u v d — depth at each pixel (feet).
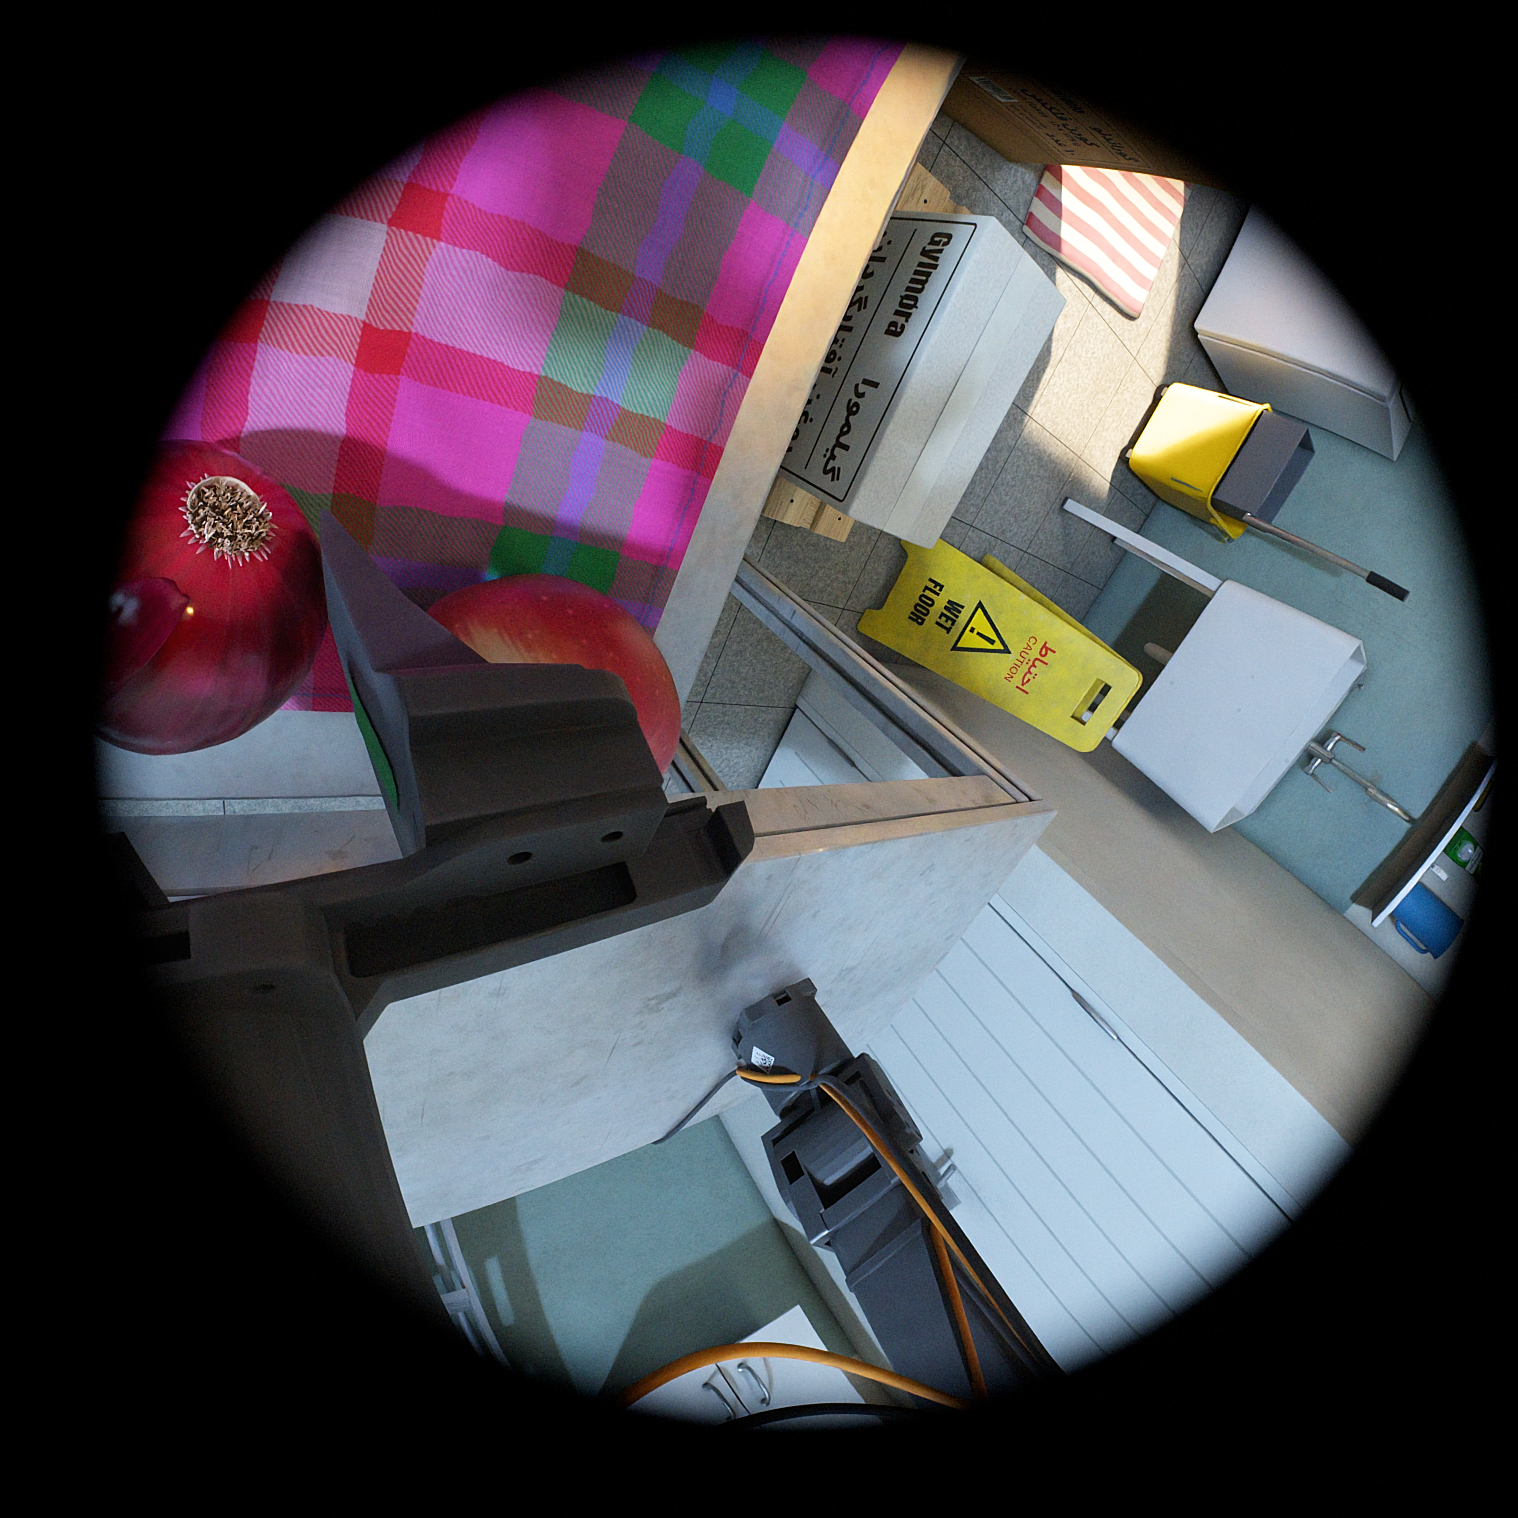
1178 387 5.190
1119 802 5.070
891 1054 4.412
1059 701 4.279
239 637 0.310
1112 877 3.715
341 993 0.187
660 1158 5.419
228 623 0.301
